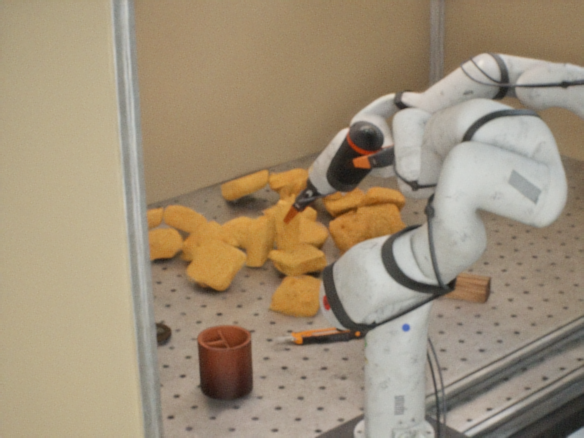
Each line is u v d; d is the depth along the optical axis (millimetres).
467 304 2522
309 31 3226
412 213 2971
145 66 2910
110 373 1522
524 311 2489
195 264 2614
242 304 2537
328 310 1841
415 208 3000
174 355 2342
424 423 1956
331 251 2773
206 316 2489
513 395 2188
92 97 1367
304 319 2472
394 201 2858
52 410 1683
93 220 1443
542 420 2114
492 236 2839
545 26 3256
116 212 1398
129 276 1427
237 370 2171
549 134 1721
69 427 1658
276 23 3142
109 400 1545
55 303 1580
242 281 2637
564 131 3316
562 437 2134
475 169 1605
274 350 2356
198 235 2686
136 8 2841
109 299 1469
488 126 1701
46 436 1725
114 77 1330
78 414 1624
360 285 1739
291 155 3317
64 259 1526
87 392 1585
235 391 2185
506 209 1638
